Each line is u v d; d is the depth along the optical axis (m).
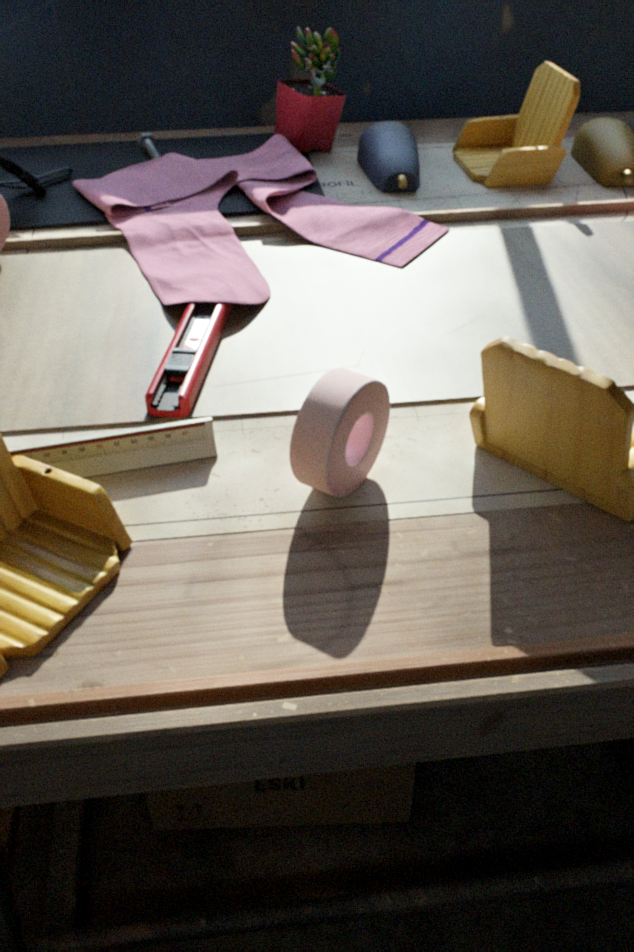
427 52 1.065
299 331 0.658
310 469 0.485
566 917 1.236
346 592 0.459
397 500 0.514
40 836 1.331
